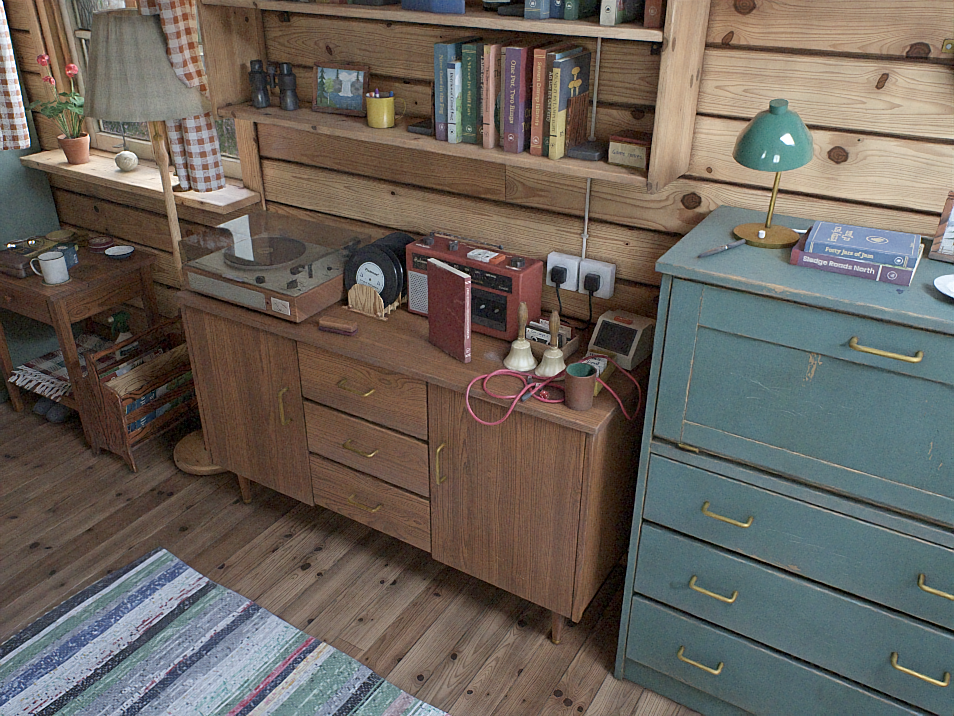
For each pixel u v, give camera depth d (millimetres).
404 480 2164
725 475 1681
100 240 3015
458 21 1787
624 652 2041
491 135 1903
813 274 1496
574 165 1794
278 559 2470
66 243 3008
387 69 2186
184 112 2263
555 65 1742
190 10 2226
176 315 3130
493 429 1923
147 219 2982
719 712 1972
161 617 2263
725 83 1757
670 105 1658
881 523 1547
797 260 1527
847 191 1719
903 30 1556
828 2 1600
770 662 1816
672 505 1780
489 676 2098
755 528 1694
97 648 2170
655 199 1944
